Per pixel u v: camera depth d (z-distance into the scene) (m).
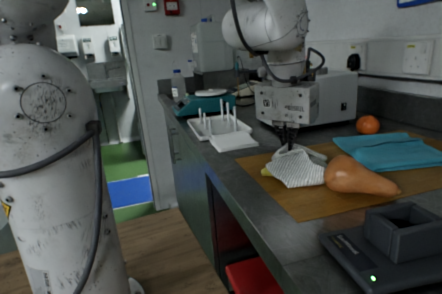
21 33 0.321
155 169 2.225
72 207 0.285
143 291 0.394
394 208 0.386
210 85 1.753
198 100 1.228
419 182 0.564
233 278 0.955
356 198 0.525
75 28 3.668
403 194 0.526
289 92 0.578
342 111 0.950
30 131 0.247
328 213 0.487
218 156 0.778
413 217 0.388
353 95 0.945
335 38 1.230
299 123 0.610
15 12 0.244
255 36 0.473
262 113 0.632
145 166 3.241
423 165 0.623
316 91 0.578
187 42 2.036
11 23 0.262
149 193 2.608
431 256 0.356
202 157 0.796
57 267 0.294
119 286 0.345
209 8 2.014
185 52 2.050
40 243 0.284
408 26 0.906
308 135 0.892
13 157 0.252
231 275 0.968
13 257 0.499
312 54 1.320
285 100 0.590
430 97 0.843
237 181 0.626
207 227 1.062
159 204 2.310
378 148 0.700
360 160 0.660
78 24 3.665
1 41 0.324
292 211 0.500
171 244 0.500
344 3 1.147
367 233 0.391
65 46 3.556
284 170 0.603
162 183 2.272
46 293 0.304
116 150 3.857
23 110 0.239
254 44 0.488
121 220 2.230
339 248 0.381
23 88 0.236
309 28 1.390
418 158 0.647
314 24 1.349
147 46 1.972
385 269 0.342
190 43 2.043
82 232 0.296
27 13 0.247
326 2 1.246
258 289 0.904
